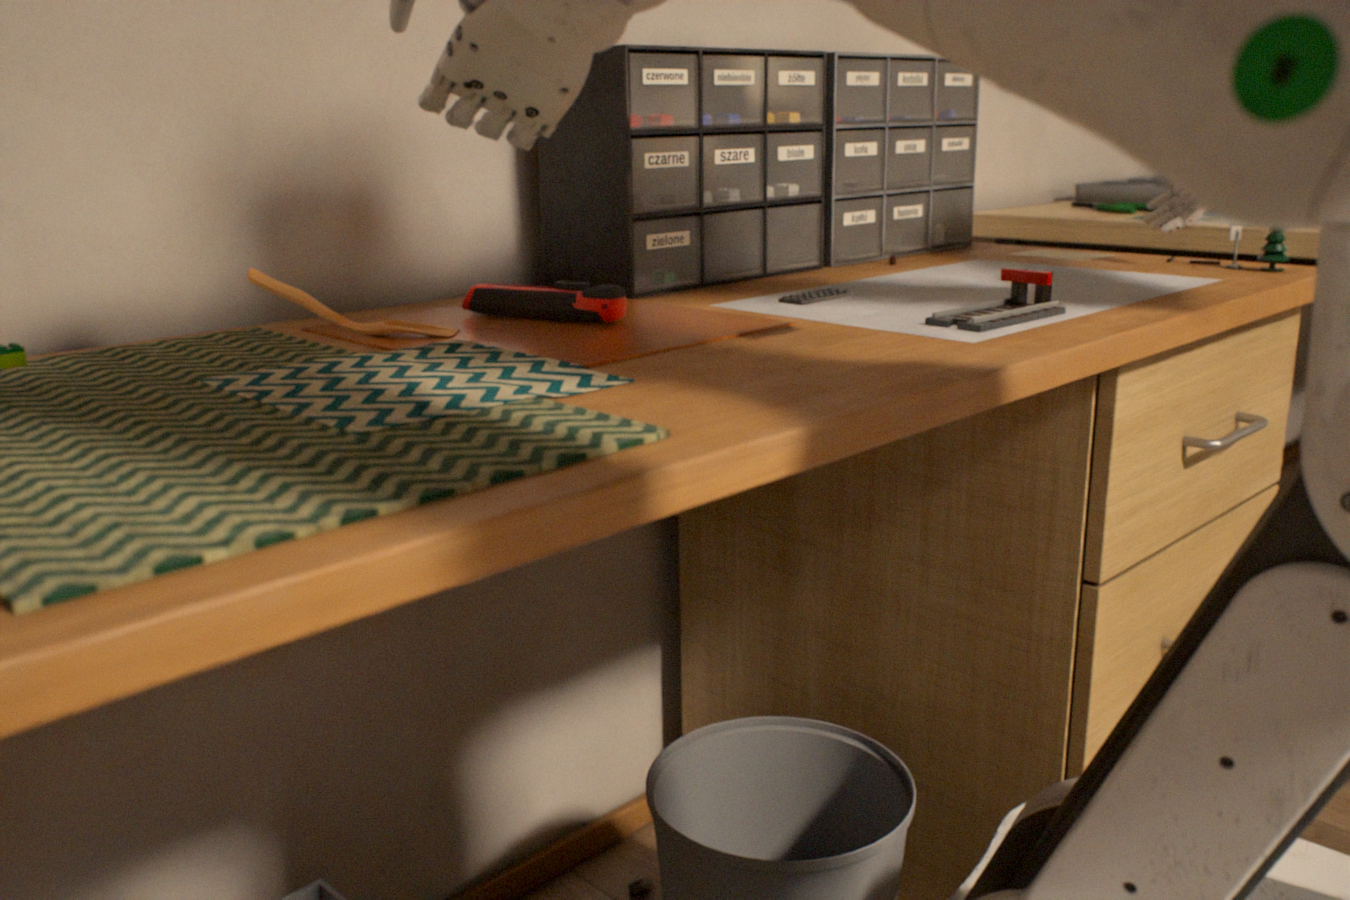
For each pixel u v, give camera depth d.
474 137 1.224
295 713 1.203
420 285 1.212
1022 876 0.717
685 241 1.218
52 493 0.579
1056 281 1.247
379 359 0.880
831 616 1.335
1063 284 1.225
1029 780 1.188
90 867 1.084
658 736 1.599
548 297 1.040
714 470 0.645
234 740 1.161
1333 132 0.327
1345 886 0.744
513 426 0.688
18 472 0.615
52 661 0.419
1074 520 1.093
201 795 1.148
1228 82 0.347
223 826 1.170
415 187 1.187
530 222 1.294
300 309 1.126
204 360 0.895
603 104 1.154
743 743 1.277
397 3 0.705
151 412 0.738
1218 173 0.352
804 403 0.748
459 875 1.397
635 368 0.860
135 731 1.090
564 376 0.830
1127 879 0.666
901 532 1.240
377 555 0.506
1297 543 0.586
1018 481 1.127
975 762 1.232
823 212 1.363
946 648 1.229
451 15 1.179
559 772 1.481
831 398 0.760
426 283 1.217
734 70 1.221
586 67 0.680
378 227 1.167
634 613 1.522
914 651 1.260
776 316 1.067
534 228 1.299
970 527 1.177
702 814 1.269
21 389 0.808
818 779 1.277
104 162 0.981
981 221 1.838
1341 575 0.570
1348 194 0.326
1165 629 1.221
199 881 1.163
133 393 0.790
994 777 1.218
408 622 1.279
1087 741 1.136
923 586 1.234
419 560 0.521
